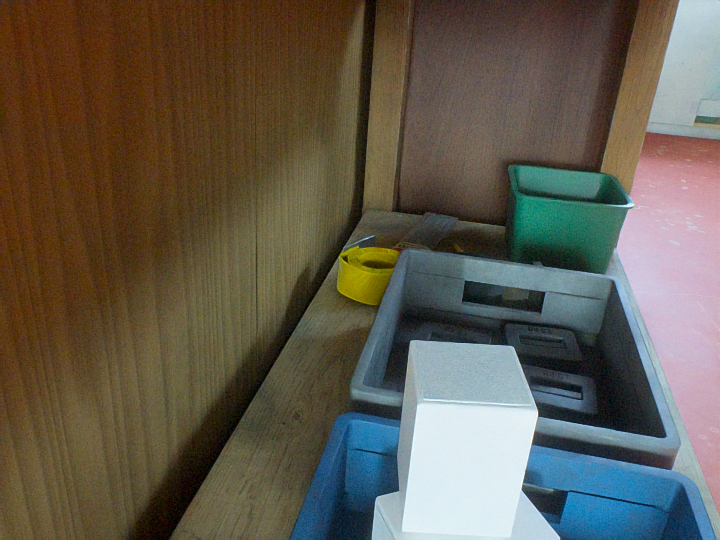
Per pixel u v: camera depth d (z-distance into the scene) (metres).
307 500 0.428
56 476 0.404
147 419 0.516
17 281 0.342
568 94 1.246
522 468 0.387
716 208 1.973
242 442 0.635
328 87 0.933
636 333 0.657
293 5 0.725
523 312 0.820
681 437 0.684
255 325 0.757
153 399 0.522
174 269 0.525
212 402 0.655
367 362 0.580
